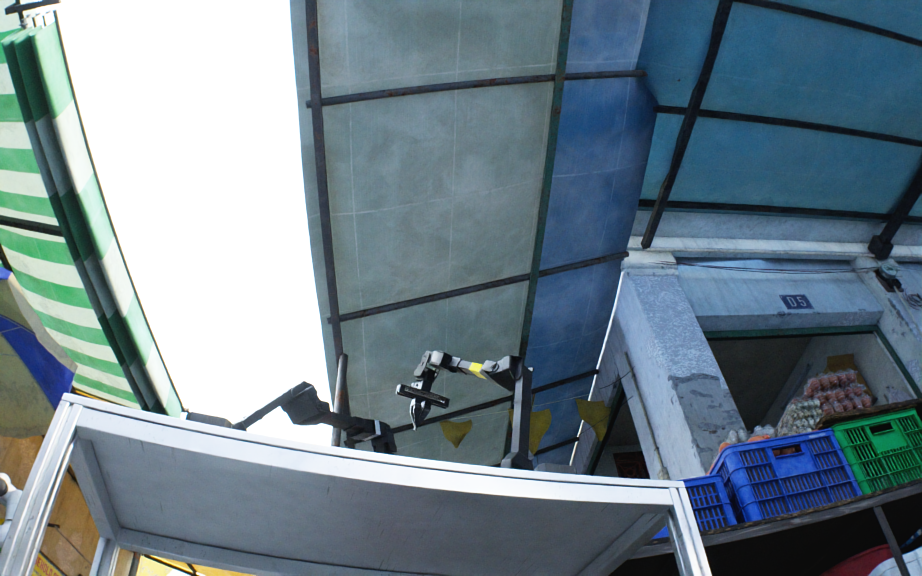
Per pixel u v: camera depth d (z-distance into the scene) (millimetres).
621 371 3839
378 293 3153
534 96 2809
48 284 3007
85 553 5066
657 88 3021
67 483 4930
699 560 931
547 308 3721
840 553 1628
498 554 1181
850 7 2556
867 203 3684
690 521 990
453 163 2815
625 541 1138
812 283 3908
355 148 2601
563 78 2740
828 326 3763
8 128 2296
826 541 1518
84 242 2314
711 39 2724
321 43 2284
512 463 1244
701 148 3268
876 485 1472
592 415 4122
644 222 3887
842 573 1413
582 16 2625
